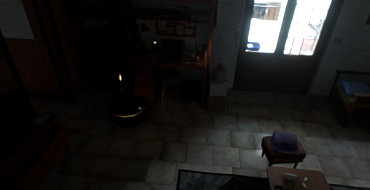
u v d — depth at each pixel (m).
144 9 3.570
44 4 3.104
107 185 2.697
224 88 3.580
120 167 2.902
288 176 2.307
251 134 3.443
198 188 2.700
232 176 2.846
